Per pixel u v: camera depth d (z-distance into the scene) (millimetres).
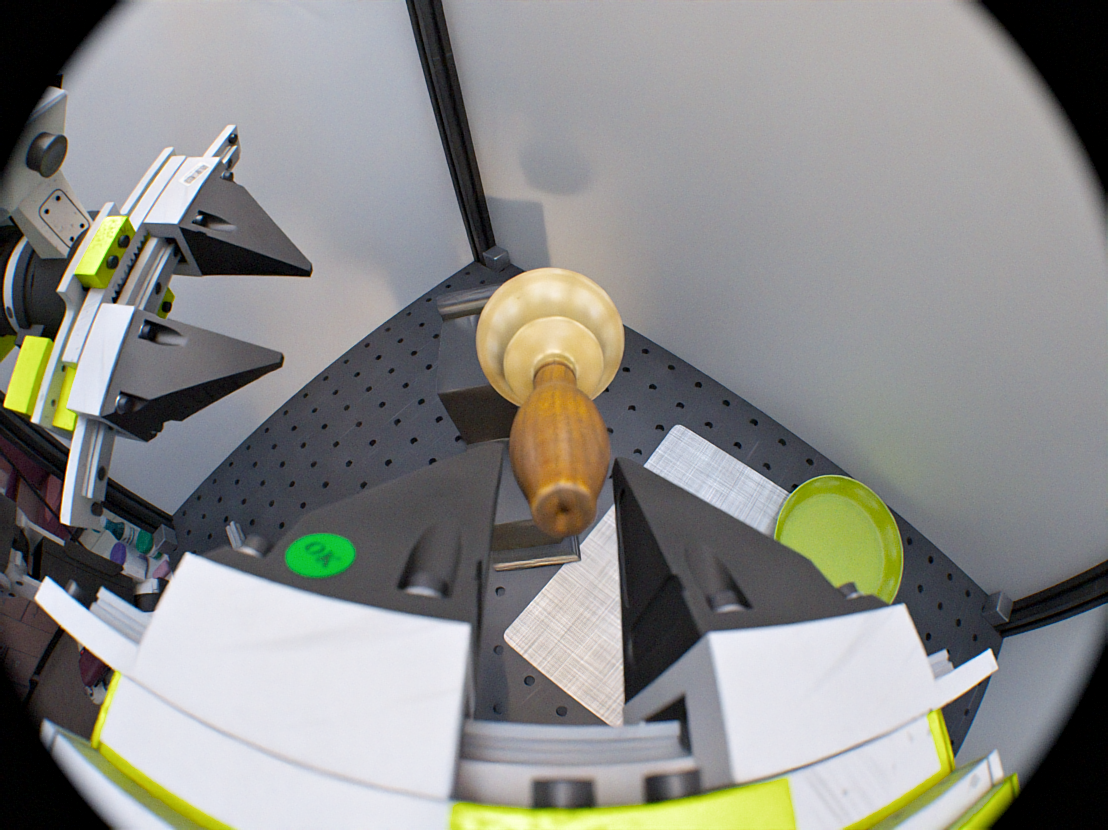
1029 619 228
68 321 74
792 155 280
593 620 427
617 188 471
